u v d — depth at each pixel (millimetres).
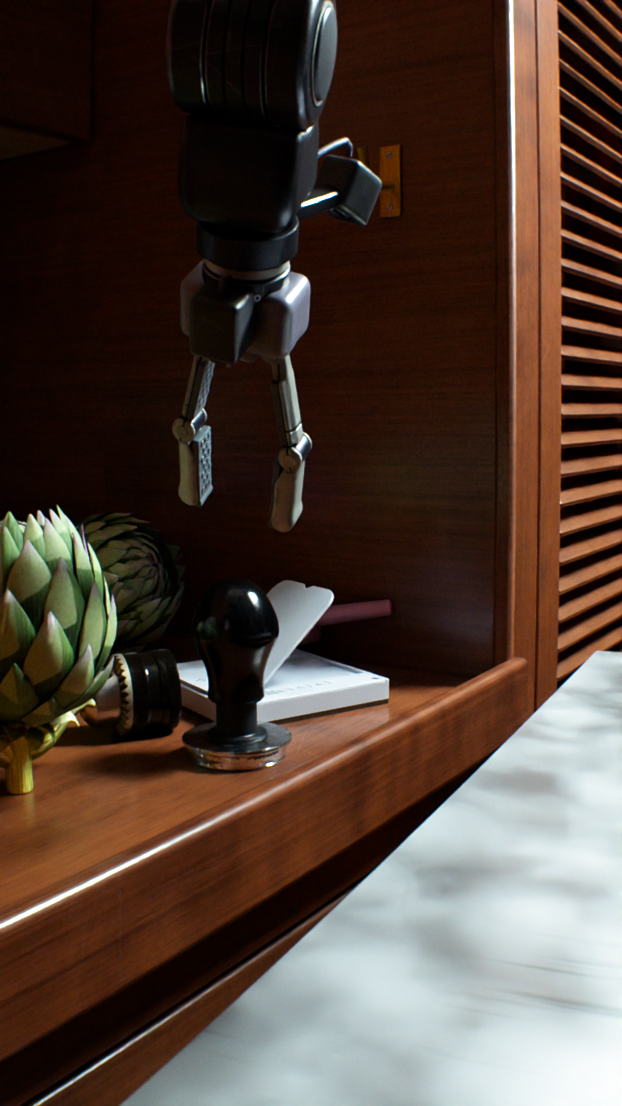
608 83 1516
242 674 625
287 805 526
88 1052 438
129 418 989
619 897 353
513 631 799
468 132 792
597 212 1286
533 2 789
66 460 1036
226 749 619
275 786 523
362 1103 246
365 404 859
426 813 693
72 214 1008
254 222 461
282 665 809
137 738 678
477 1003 290
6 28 885
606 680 639
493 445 805
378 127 831
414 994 296
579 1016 281
